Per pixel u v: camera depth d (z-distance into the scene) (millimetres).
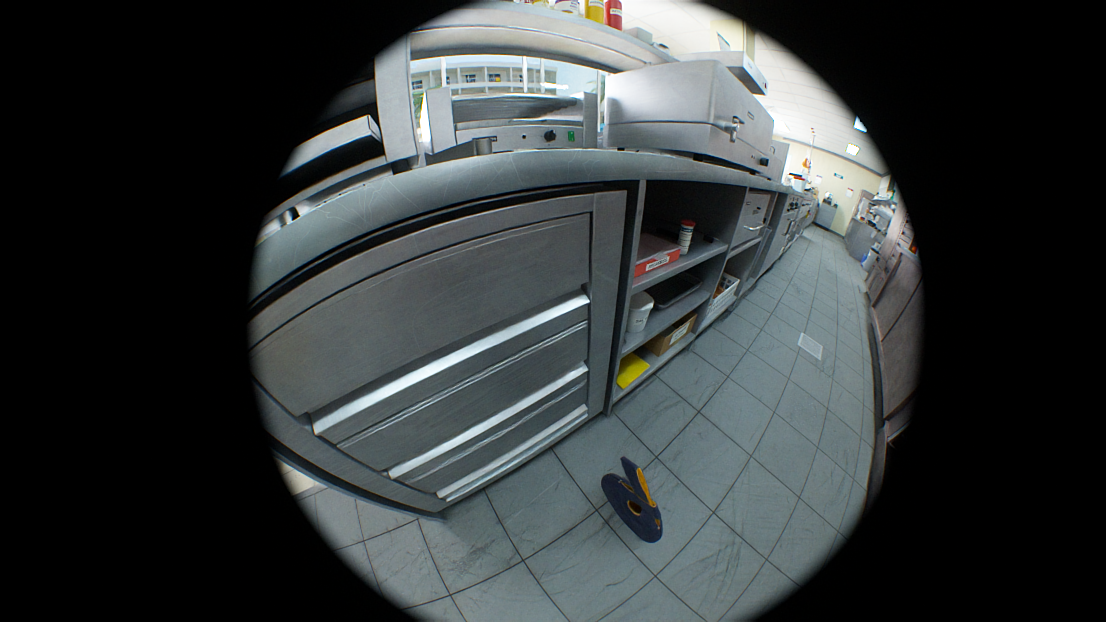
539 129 453
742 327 1333
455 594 365
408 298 221
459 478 481
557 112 552
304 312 139
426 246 203
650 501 414
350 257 155
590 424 879
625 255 432
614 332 578
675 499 643
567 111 521
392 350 234
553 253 319
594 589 431
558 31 409
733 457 734
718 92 291
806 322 1376
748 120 396
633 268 444
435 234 203
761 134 473
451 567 436
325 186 139
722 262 808
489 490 665
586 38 464
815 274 2110
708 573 430
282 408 136
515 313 367
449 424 364
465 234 224
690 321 986
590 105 478
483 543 522
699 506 614
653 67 336
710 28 1028
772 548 435
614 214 341
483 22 289
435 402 319
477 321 299
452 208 248
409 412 295
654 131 437
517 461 615
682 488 671
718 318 1403
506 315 358
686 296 883
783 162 1016
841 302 1639
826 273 2189
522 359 398
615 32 403
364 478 273
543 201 260
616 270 421
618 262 412
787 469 649
